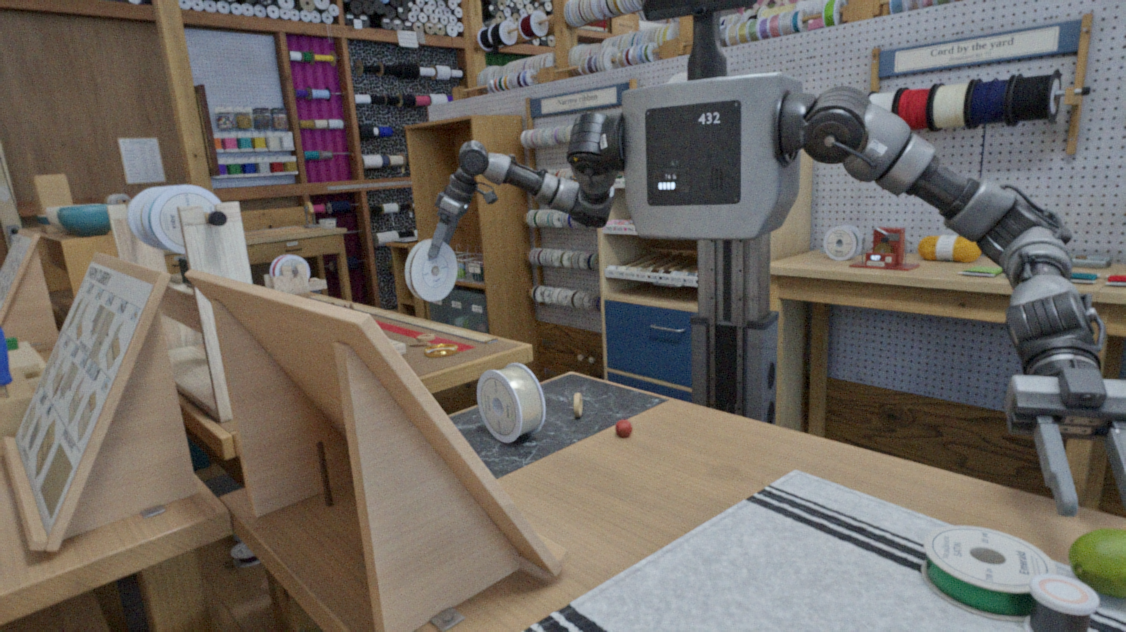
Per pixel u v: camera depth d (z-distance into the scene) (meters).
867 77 2.159
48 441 0.864
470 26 4.073
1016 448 2.064
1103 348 1.535
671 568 0.641
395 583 0.558
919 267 1.912
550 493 0.806
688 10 1.087
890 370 2.301
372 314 1.713
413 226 5.867
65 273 2.781
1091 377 0.653
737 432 0.950
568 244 3.363
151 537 0.760
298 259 2.103
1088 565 0.553
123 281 0.864
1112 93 1.729
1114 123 1.738
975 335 2.083
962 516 0.703
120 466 0.797
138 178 4.379
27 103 3.950
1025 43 1.827
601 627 0.565
